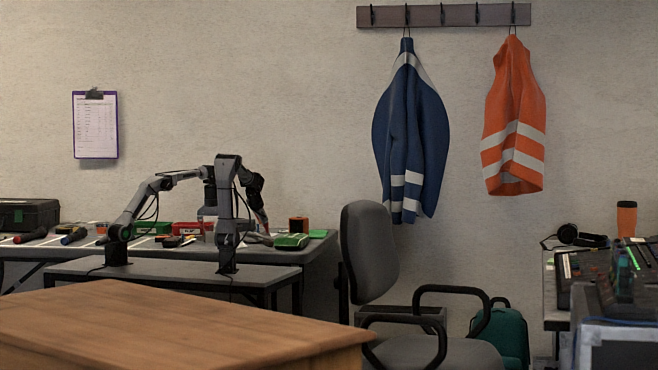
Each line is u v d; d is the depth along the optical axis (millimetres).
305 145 5230
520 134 4910
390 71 5124
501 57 4963
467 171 5103
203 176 4686
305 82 5201
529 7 4966
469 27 5040
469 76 5061
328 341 2531
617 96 4951
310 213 5256
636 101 4938
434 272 5175
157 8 5298
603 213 5010
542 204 5056
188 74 5301
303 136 5227
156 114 5348
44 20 5407
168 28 5297
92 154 5399
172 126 5340
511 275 5111
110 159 5412
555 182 5036
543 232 5067
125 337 2579
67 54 5402
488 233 5112
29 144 5482
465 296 5159
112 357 2395
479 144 5082
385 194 5054
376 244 3954
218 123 5297
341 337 2567
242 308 2896
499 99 4941
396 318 3616
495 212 5098
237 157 4169
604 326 2575
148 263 4399
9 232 5159
